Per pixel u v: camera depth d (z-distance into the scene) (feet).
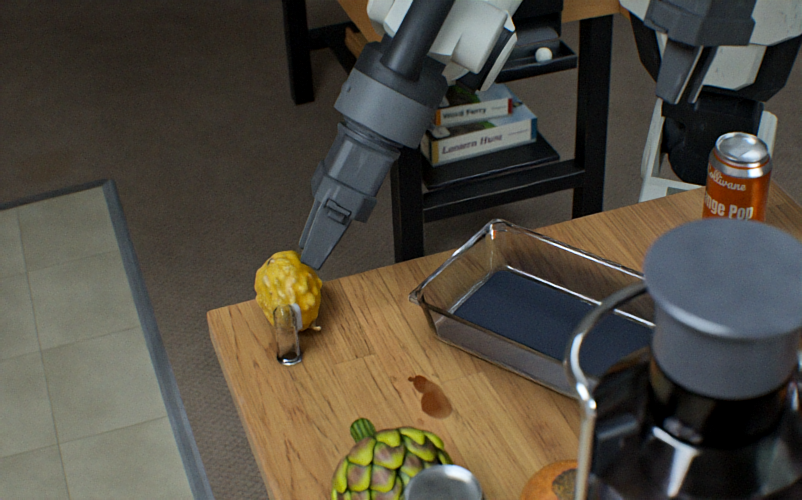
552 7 7.775
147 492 7.508
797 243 2.169
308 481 3.402
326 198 3.656
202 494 7.472
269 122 11.021
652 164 5.505
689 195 4.435
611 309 2.344
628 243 4.218
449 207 8.748
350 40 10.509
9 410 8.135
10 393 8.273
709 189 4.018
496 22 3.634
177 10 13.043
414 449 3.075
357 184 3.696
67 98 11.602
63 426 7.999
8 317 8.946
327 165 3.779
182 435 7.891
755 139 3.998
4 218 10.002
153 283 9.210
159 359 8.497
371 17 3.723
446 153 8.995
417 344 3.847
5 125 11.260
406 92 3.644
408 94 3.647
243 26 12.626
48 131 11.116
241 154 10.610
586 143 8.859
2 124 11.279
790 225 4.263
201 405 8.129
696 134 5.400
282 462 3.464
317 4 12.962
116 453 7.787
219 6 13.058
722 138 4.005
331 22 12.593
